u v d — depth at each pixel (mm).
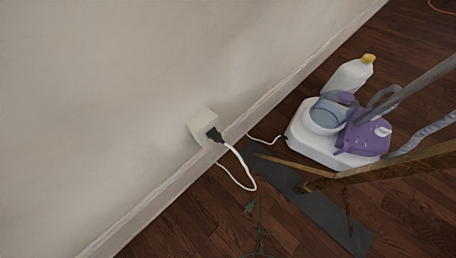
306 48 661
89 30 144
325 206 623
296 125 678
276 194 655
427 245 561
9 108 139
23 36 119
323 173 429
